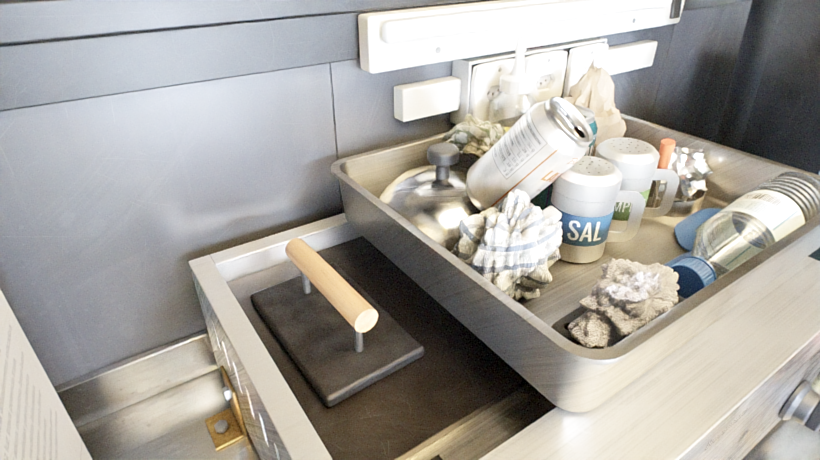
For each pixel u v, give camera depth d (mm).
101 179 472
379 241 529
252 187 563
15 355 327
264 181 568
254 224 585
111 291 524
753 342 425
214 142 517
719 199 629
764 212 466
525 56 711
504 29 622
